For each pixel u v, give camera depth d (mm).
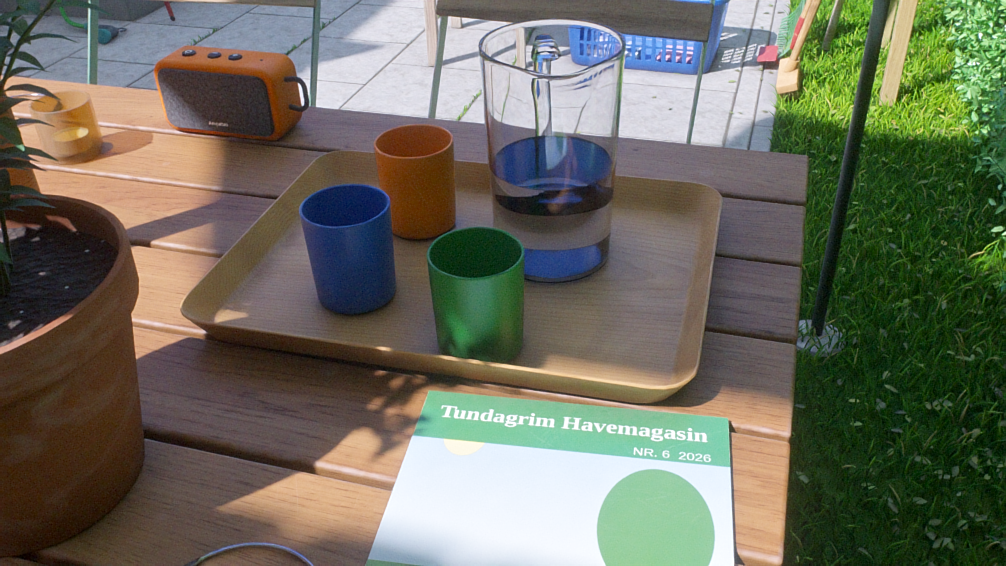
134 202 916
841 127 2659
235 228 868
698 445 607
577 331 712
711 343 703
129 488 591
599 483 582
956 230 2211
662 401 650
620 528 551
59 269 555
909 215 2248
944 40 3210
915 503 1483
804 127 2697
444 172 800
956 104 2756
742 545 543
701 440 611
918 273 2058
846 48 3153
